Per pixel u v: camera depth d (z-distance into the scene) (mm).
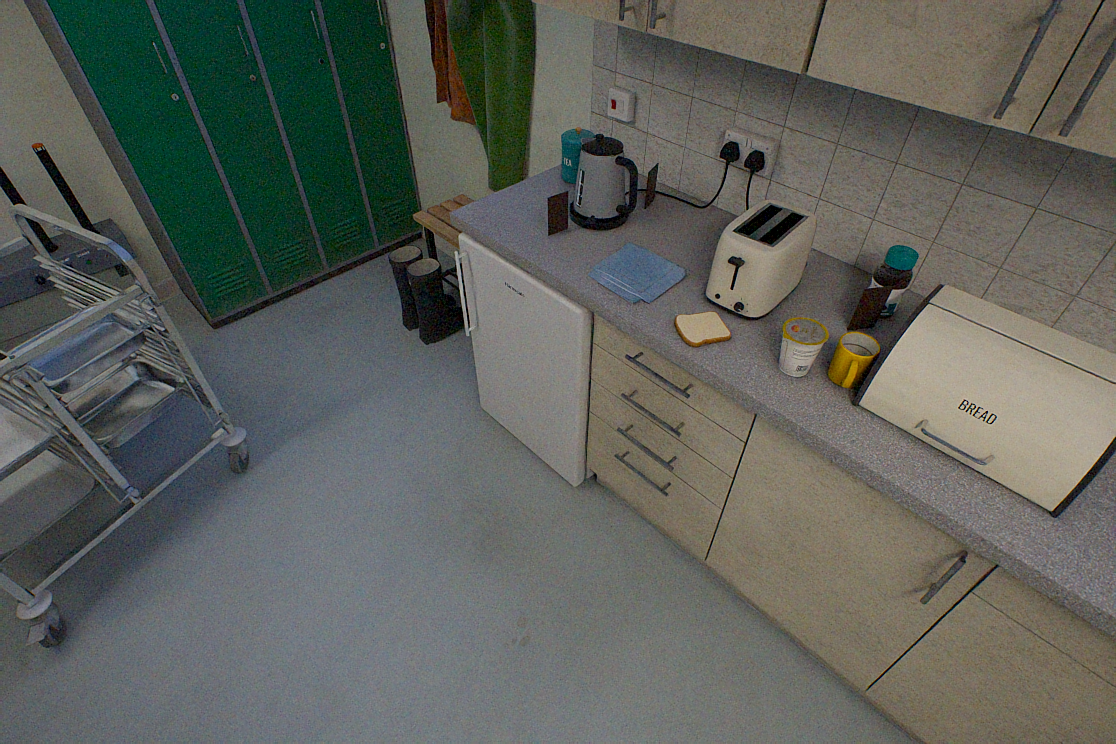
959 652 1246
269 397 2526
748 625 1827
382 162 2983
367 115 2804
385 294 3043
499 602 1882
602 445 1923
